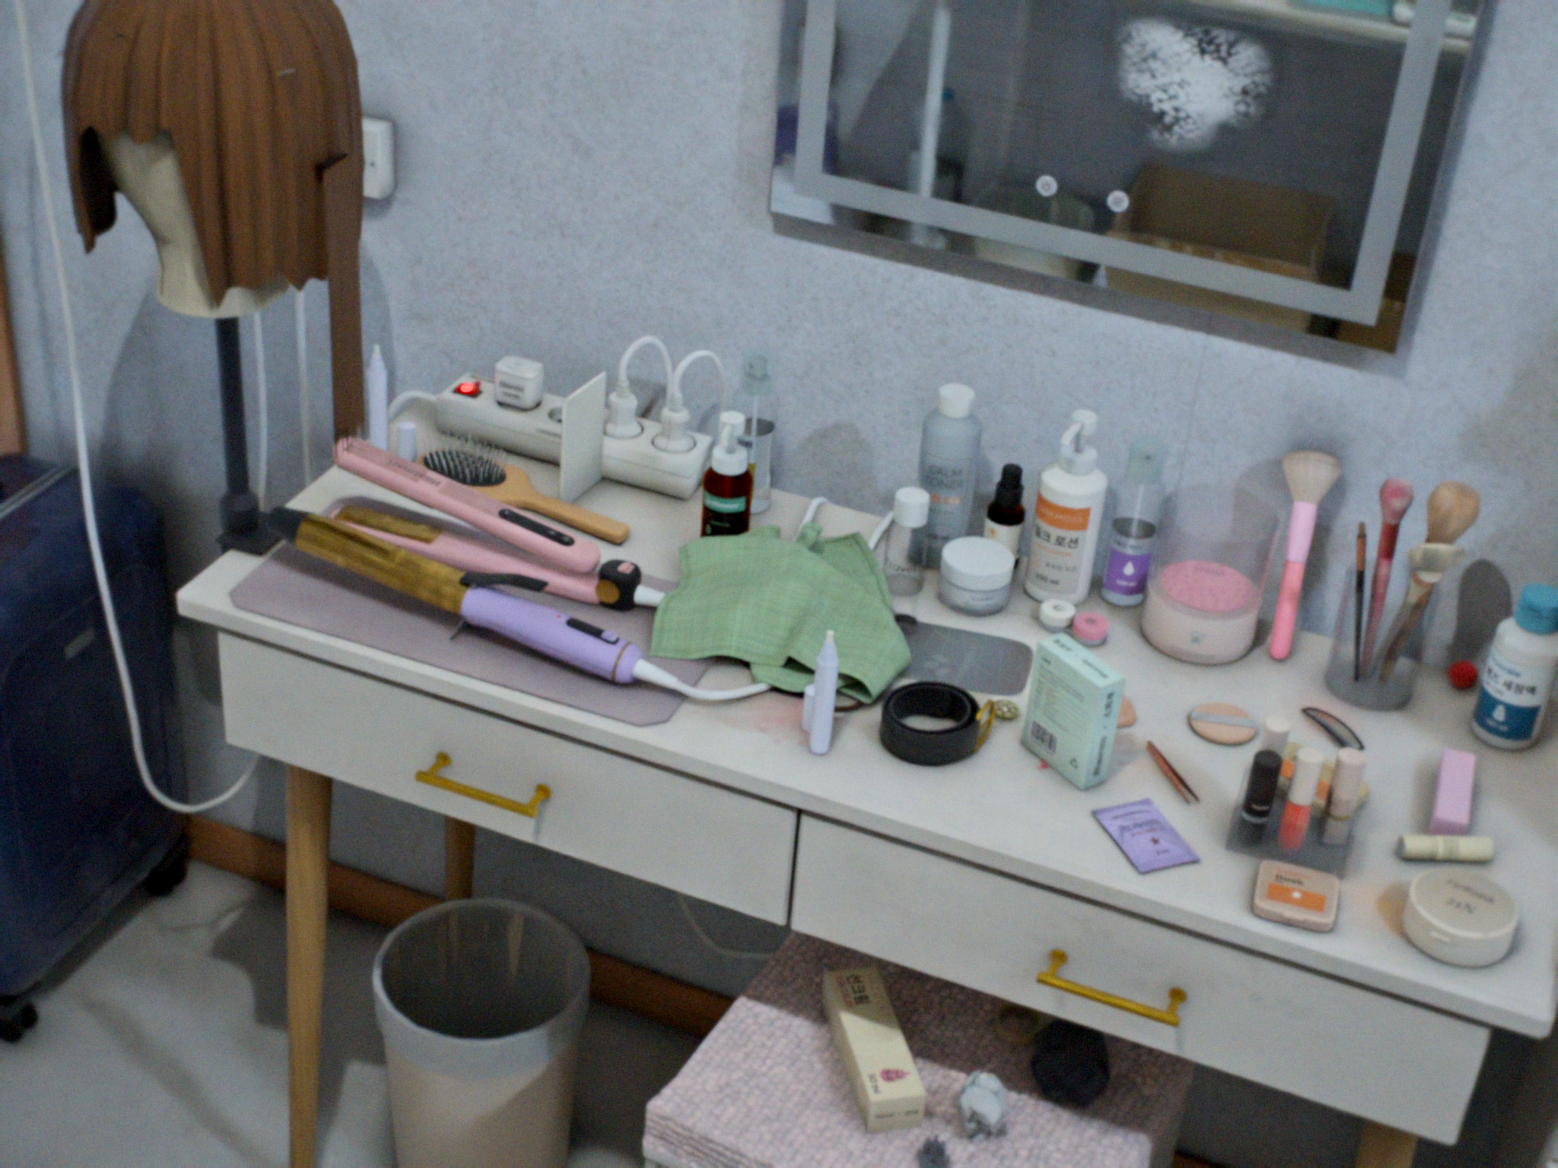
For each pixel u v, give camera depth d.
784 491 2.099
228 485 1.881
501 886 2.506
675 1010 2.480
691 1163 1.783
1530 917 1.598
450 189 2.081
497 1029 2.357
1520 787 1.729
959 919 1.679
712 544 1.875
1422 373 1.803
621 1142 2.347
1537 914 1.601
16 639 2.180
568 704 1.731
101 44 1.595
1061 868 1.614
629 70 1.949
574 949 2.237
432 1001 2.311
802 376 2.031
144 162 1.641
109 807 2.411
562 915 2.490
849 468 2.059
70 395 2.397
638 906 2.437
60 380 2.393
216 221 1.647
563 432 1.934
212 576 1.850
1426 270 1.761
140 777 2.456
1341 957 1.555
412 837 2.523
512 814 1.808
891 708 1.709
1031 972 1.676
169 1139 2.308
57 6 2.155
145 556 2.351
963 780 1.687
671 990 2.468
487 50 1.994
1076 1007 1.676
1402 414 1.826
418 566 1.785
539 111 2.004
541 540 1.835
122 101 1.601
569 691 1.744
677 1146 1.785
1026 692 1.790
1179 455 1.922
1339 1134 2.213
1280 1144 2.249
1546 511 1.819
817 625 1.785
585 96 1.978
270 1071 2.398
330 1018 2.471
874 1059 1.790
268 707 1.858
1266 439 1.884
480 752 1.788
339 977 2.526
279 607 1.814
